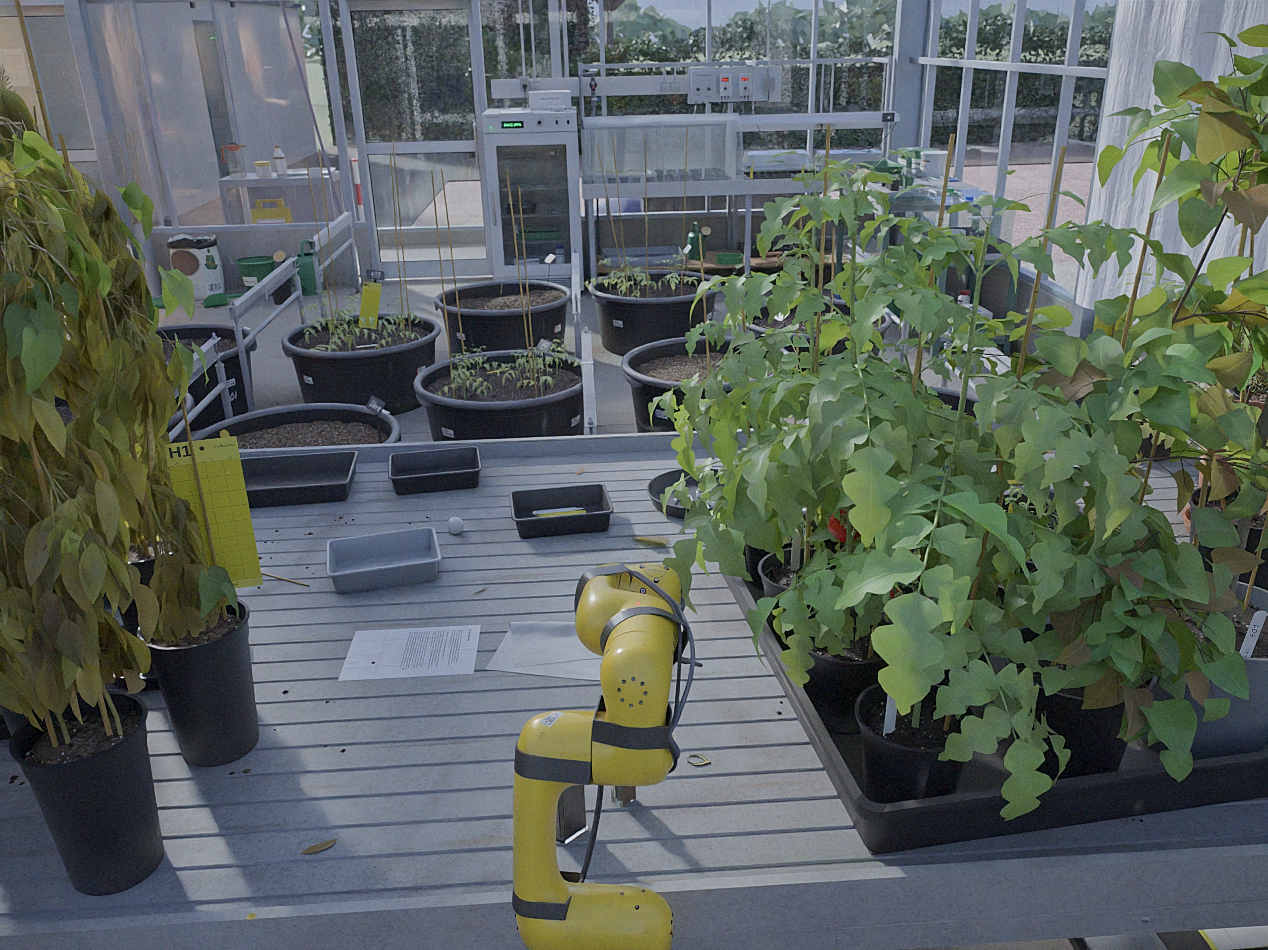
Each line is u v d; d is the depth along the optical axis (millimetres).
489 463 2774
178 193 12269
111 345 1352
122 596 1261
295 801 1562
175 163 12220
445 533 2387
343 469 2730
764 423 1897
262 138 15650
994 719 1189
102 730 1371
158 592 1475
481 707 1764
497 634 1979
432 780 1594
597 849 1452
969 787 1549
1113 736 1466
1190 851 1365
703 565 1685
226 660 1573
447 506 2524
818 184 7519
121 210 7890
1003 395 1137
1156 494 2506
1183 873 1362
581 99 7510
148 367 1369
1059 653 1279
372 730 1712
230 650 1572
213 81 13550
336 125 7877
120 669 1389
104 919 1296
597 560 2249
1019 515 1259
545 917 1142
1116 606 1216
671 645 1183
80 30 7398
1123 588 1182
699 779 1583
